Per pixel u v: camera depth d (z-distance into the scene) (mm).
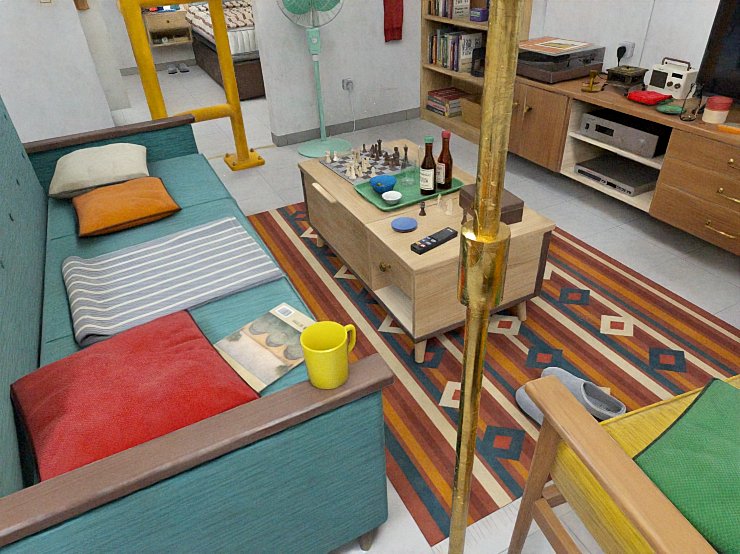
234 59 4509
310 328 909
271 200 2937
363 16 3481
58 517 746
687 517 785
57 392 986
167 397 966
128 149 2128
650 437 985
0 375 1052
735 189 1919
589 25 2752
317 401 887
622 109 2247
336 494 1047
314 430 917
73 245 1715
